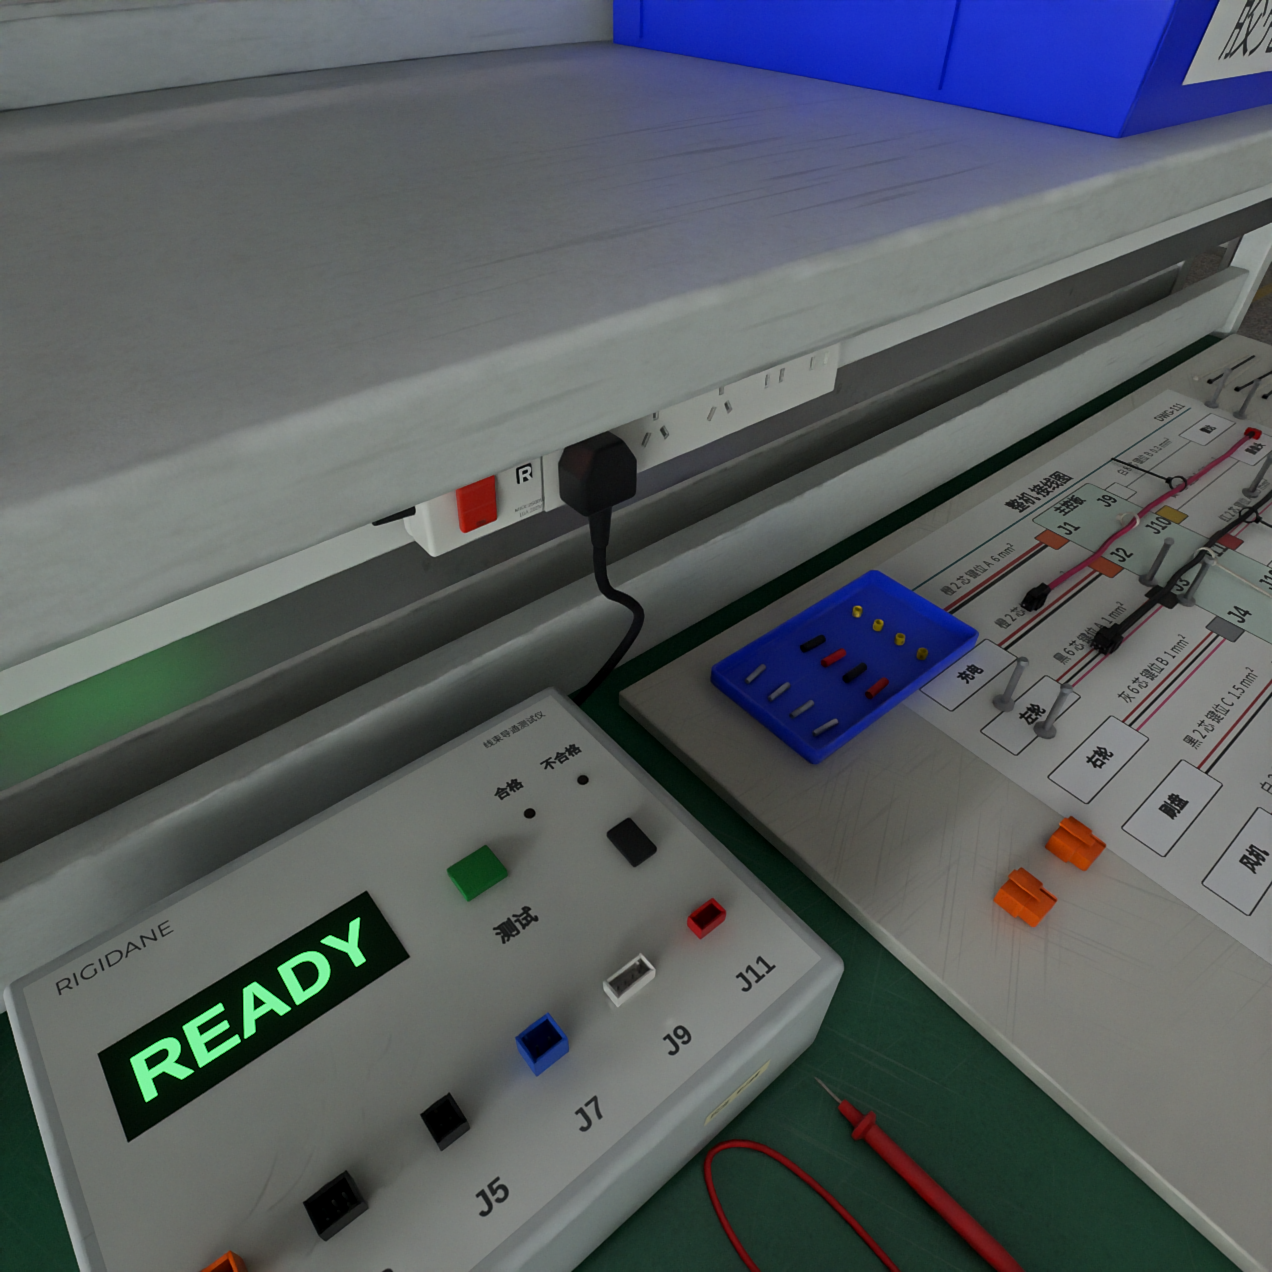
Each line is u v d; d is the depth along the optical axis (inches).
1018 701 24.63
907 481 31.01
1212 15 9.16
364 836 17.04
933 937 19.07
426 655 21.05
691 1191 15.75
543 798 17.81
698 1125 14.37
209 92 11.17
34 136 9.22
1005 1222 15.34
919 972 18.77
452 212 6.79
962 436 31.99
